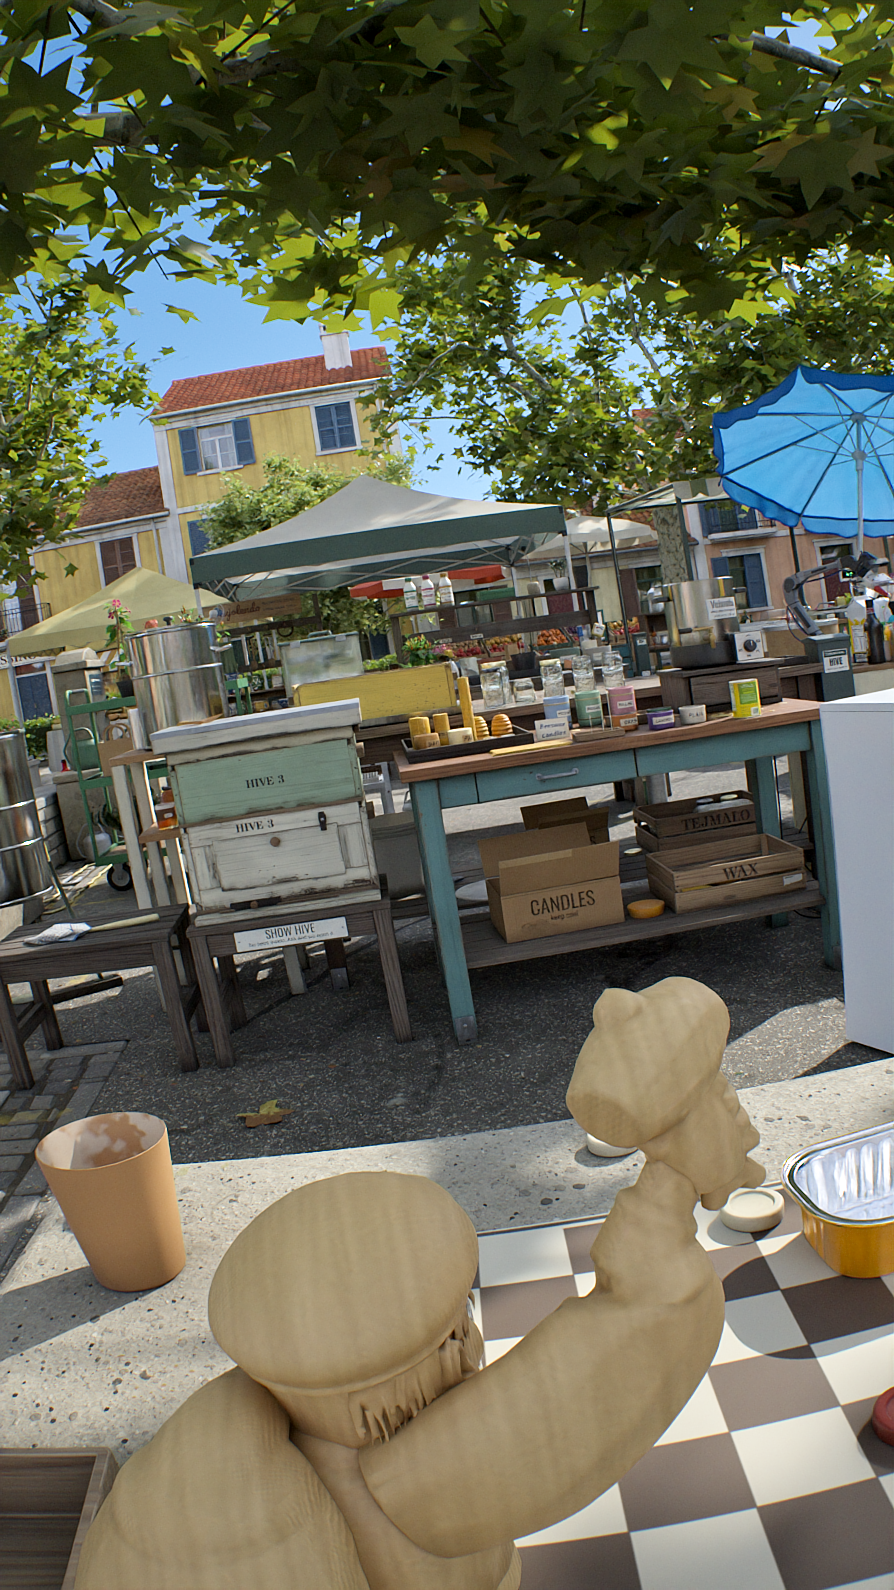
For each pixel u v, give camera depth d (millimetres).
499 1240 570
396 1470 169
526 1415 169
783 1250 507
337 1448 179
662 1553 310
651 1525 326
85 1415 432
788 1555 294
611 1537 323
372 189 2250
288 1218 194
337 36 1645
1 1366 473
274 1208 201
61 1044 3162
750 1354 425
